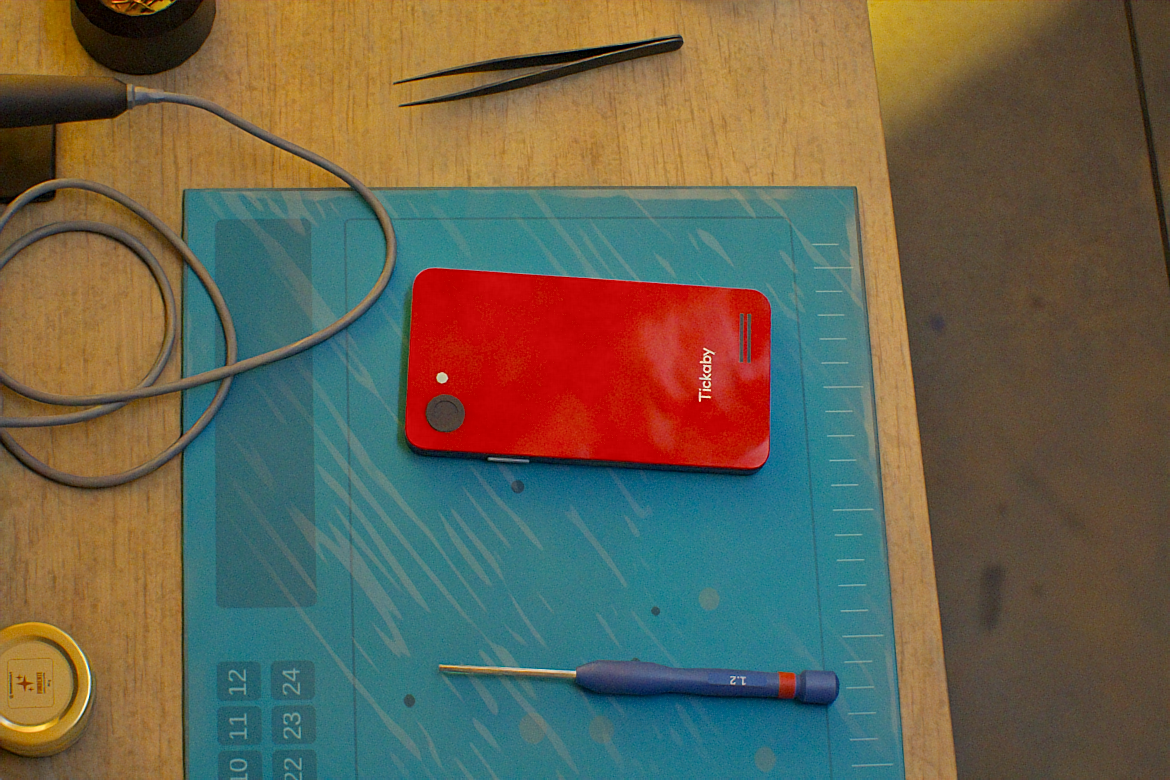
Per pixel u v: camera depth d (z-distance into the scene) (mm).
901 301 1043
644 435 999
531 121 1049
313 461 991
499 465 999
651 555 994
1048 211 1929
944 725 989
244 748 953
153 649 964
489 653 975
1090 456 1871
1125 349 1901
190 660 961
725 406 1006
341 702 963
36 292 1003
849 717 983
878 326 1038
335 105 1042
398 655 971
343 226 1023
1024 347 1892
